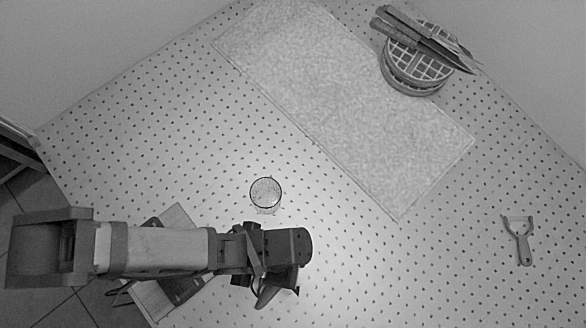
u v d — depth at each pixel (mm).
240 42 986
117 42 867
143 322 1562
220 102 942
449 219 874
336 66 972
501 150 923
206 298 815
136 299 812
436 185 895
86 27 777
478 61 876
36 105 852
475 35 929
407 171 899
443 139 923
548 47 791
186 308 809
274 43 987
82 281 415
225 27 1002
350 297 822
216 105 940
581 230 873
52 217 432
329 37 995
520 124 944
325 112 936
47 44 747
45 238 449
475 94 964
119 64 927
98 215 859
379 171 898
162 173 889
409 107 945
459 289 831
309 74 964
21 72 757
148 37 921
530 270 845
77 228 426
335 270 837
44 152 902
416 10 1030
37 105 854
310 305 816
